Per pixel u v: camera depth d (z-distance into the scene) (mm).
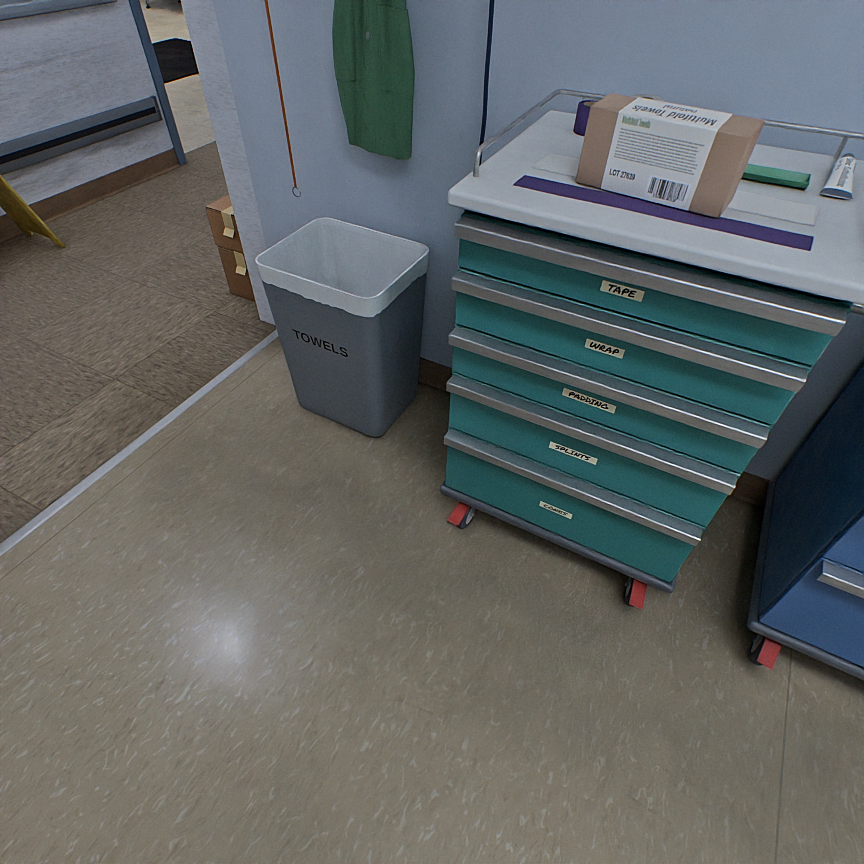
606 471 1166
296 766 1166
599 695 1273
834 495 1091
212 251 2673
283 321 1638
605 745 1202
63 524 1576
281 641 1349
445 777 1155
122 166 3089
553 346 1031
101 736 1202
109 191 3070
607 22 1113
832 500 1091
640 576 1314
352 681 1286
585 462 1179
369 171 1590
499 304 1030
